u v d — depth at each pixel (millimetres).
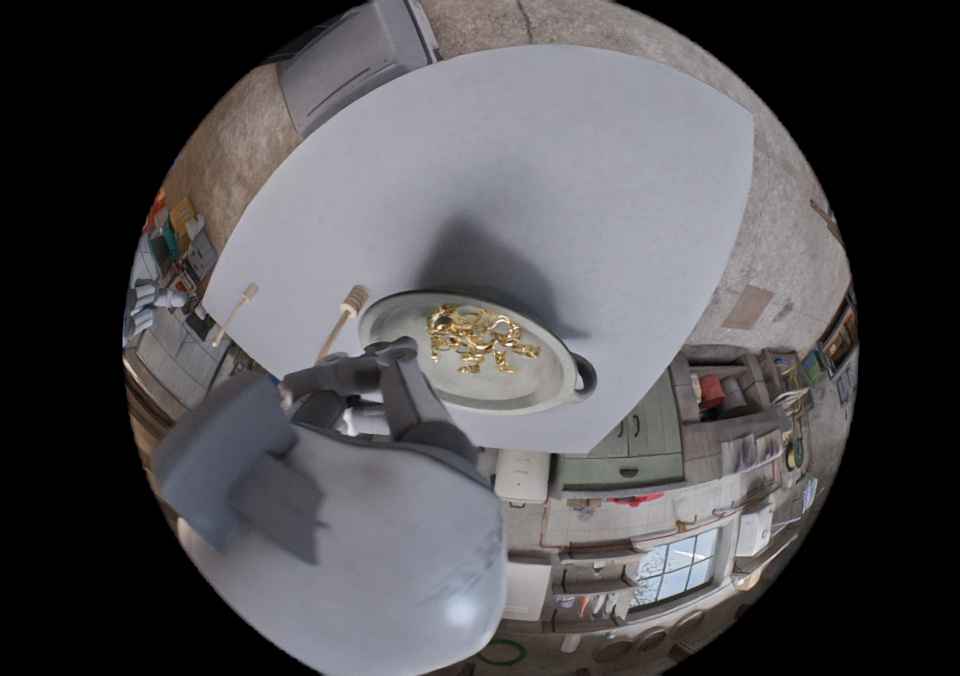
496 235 131
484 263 151
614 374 238
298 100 160
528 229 124
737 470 564
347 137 75
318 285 189
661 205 88
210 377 2148
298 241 142
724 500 806
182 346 1323
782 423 605
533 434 491
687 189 72
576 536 1076
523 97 60
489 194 109
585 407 325
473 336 169
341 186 104
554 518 1190
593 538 1037
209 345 2147
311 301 213
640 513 1048
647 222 100
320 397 74
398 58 155
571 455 950
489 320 172
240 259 155
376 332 143
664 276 126
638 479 796
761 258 464
